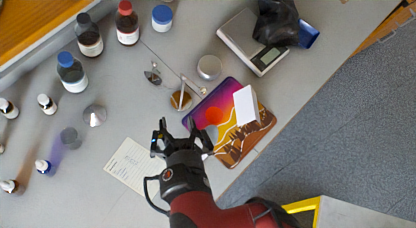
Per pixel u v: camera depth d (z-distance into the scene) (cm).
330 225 96.9
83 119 95.5
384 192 198.3
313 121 205.4
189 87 103.0
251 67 105.8
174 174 64.8
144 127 97.2
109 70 100.9
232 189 186.7
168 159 72.4
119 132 95.8
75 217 87.8
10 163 89.5
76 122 95.0
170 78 102.8
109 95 98.6
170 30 107.6
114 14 106.5
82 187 90.2
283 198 189.1
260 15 111.1
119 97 98.8
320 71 110.7
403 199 198.6
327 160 199.3
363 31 117.8
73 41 102.0
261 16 107.4
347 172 198.8
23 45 58.2
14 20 58.3
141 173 93.3
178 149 75.1
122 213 89.6
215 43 108.4
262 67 104.9
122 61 102.3
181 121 99.3
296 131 202.0
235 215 60.0
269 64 105.6
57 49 99.8
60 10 60.1
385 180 200.6
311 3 118.2
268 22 105.1
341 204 99.2
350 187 196.3
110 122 96.3
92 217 88.4
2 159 89.5
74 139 93.6
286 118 104.1
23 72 95.6
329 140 203.2
